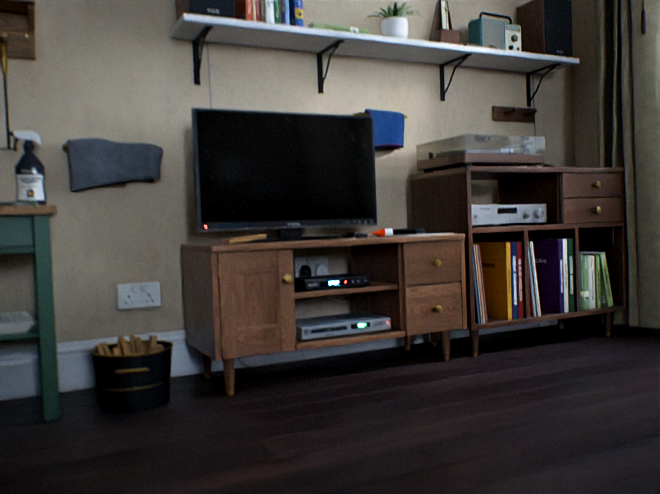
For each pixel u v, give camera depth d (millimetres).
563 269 2728
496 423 1723
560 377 2193
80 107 2280
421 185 2751
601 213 2801
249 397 2082
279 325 2141
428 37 2934
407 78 2887
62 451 1628
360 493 1307
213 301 2036
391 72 2850
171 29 2418
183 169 2446
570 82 3332
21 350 2198
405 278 2356
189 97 2452
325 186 2461
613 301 2924
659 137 2763
